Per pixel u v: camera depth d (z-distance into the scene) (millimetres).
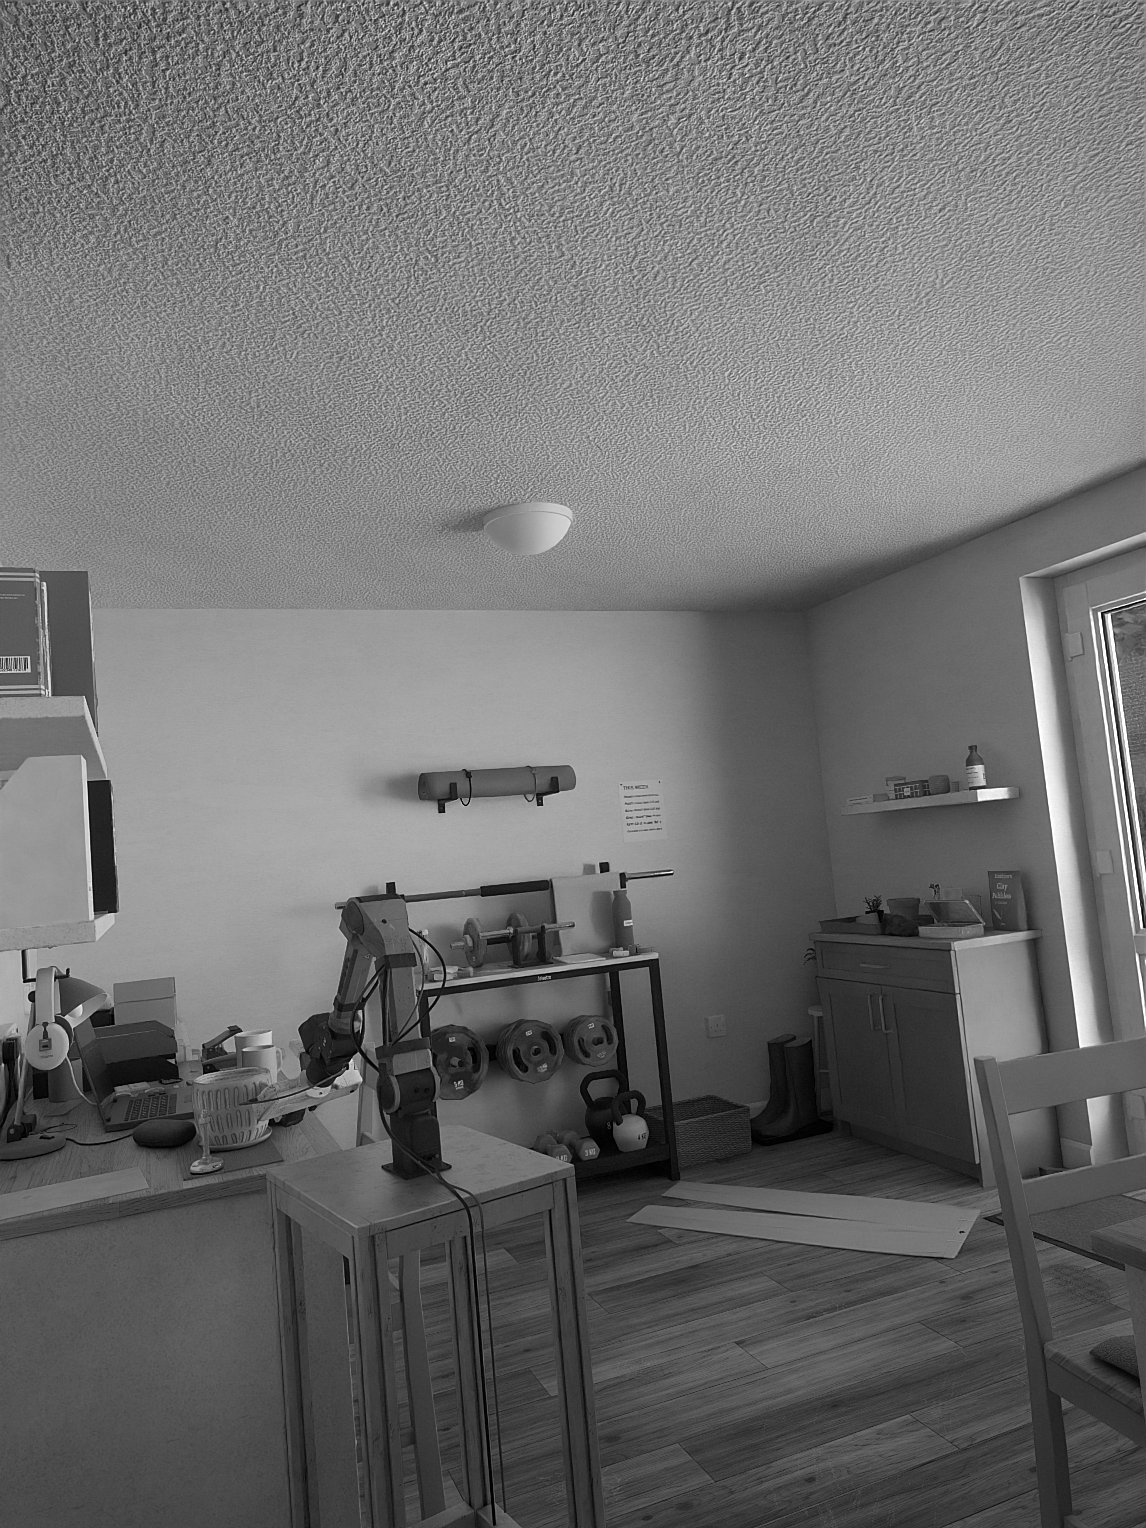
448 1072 3943
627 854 4495
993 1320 2613
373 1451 1375
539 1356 2638
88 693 2368
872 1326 2638
